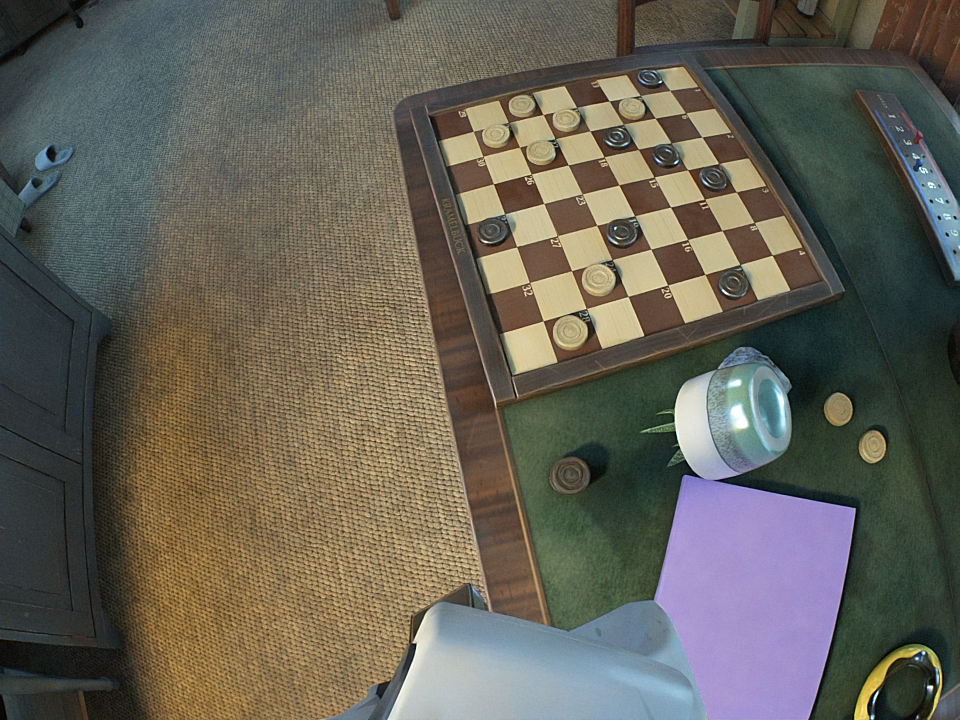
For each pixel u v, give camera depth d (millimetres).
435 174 588
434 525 1172
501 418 496
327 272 1444
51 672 1062
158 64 2012
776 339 496
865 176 560
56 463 1087
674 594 412
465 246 548
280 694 1044
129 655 1088
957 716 309
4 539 828
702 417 392
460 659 102
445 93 661
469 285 531
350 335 1365
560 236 549
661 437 474
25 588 842
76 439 1194
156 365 1397
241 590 1146
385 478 1222
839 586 390
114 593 1155
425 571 1135
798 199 554
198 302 1458
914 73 637
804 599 392
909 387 458
